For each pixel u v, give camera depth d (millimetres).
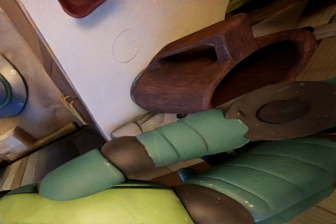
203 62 145
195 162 401
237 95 178
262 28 227
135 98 261
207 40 116
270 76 148
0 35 651
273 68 144
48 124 1086
